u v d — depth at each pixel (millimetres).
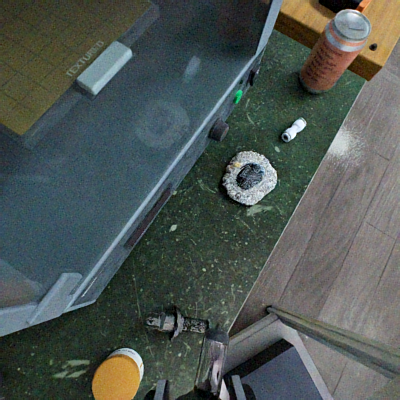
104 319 340
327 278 1153
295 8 488
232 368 894
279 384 802
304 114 449
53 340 329
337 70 399
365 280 1163
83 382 319
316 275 1153
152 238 373
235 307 356
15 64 242
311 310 1111
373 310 1130
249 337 925
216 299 357
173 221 382
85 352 328
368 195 1278
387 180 1308
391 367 429
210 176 405
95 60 238
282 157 423
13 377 315
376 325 1114
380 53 473
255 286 1121
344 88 471
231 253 375
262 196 391
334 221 1228
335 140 1349
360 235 1219
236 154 407
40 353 324
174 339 340
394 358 433
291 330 942
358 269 1174
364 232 1224
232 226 386
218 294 359
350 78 478
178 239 375
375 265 1185
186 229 380
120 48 243
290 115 446
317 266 1164
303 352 925
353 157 1330
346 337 581
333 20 363
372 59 468
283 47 486
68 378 319
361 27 360
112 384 287
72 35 255
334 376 1049
